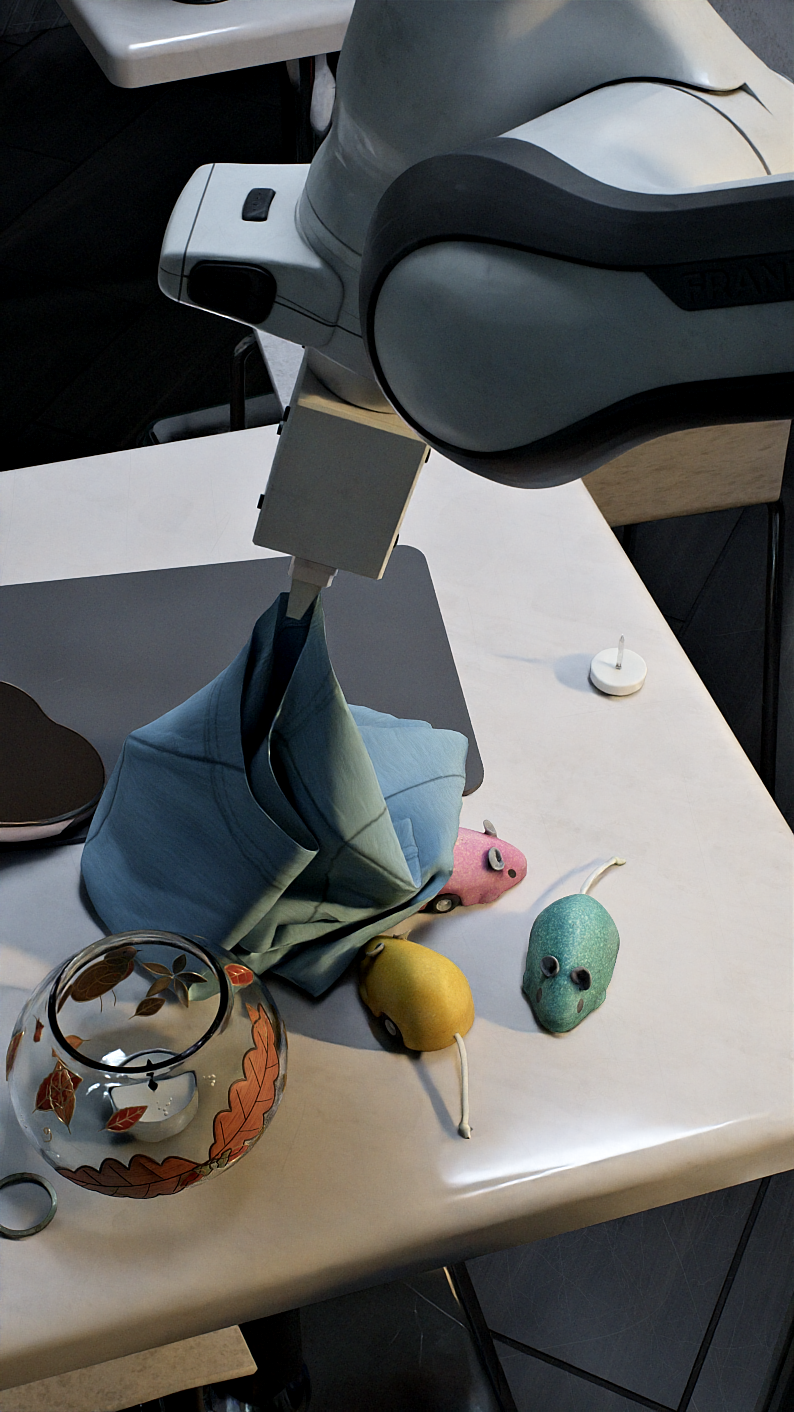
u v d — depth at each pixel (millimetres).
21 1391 1046
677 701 1015
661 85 565
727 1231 1631
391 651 1034
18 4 3225
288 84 1954
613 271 488
